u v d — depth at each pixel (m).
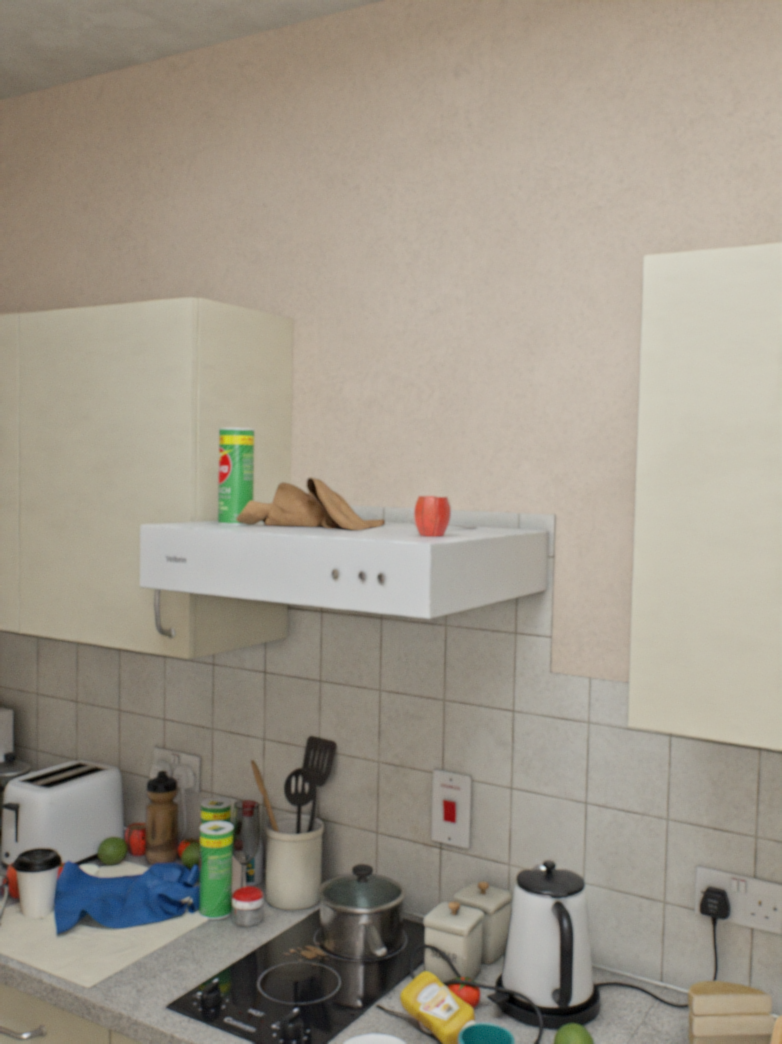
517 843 1.951
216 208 2.292
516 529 1.899
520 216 1.907
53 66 2.421
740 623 1.414
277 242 2.206
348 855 2.159
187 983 1.784
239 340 2.039
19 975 1.820
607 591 1.846
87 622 2.099
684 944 1.789
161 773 2.308
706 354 1.424
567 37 1.846
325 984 1.779
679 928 1.792
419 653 2.049
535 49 1.879
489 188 1.938
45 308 2.599
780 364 1.373
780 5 1.656
